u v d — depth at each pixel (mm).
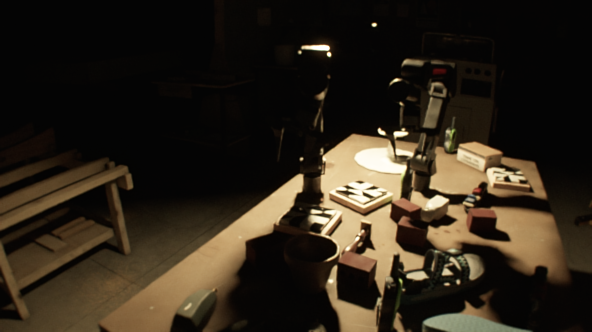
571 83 5520
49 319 1557
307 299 744
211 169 3585
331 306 724
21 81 6660
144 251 2226
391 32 6690
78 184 1749
